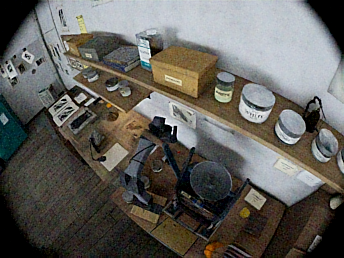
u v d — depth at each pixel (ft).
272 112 1.620
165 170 4.010
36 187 6.223
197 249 2.756
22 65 7.077
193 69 1.591
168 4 1.881
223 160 3.738
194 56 1.772
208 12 1.662
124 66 2.258
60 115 6.366
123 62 2.263
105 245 4.747
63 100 7.066
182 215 3.283
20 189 6.046
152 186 3.768
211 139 3.506
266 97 1.424
